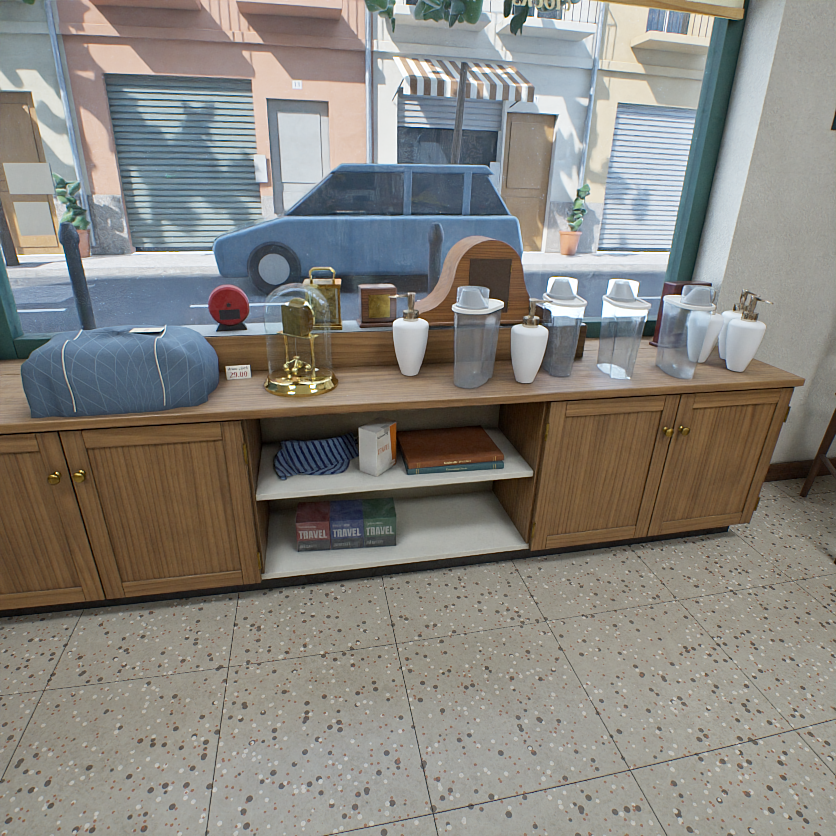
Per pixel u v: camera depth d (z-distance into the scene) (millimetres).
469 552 1488
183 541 1273
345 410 1205
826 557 1619
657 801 950
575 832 901
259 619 1345
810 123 1505
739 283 1673
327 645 1274
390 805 938
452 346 1484
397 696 1148
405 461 1429
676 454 1476
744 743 1054
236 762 1002
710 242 1695
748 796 956
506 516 1647
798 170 1557
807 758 1023
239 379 1336
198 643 1267
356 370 1421
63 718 1071
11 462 1111
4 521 1160
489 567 1554
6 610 1310
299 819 912
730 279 1661
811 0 1365
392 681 1184
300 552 1462
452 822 914
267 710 1108
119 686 1148
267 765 999
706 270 1721
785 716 1111
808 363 1866
